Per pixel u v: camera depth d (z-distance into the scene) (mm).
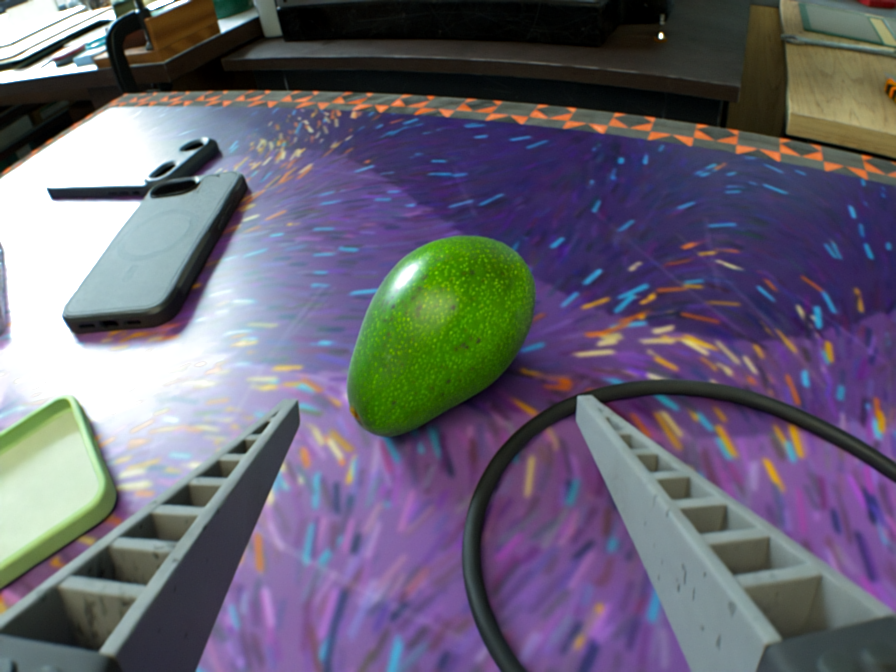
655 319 259
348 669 163
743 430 210
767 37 1061
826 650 54
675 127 403
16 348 297
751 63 1115
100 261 330
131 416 249
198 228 341
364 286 299
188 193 379
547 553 185
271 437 126
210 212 354
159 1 1394
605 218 321
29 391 269
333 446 227
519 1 715
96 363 279
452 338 200
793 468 195
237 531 100
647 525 99
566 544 187
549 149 388
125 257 329
